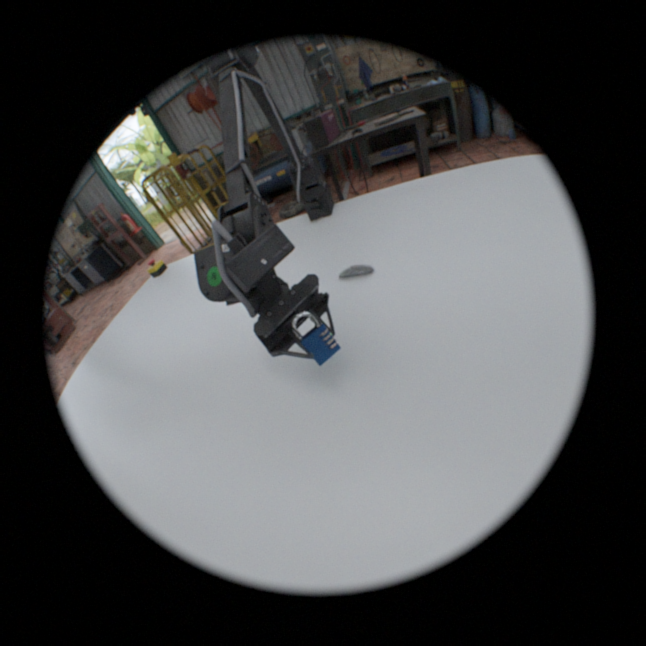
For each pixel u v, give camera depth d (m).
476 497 0.215
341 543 0.233
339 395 0.361
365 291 0.497
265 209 0.364
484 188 0.595
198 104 3.026
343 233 0.709
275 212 3.712
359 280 0.530
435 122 2.815
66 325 4.130
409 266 0.498
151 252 5.616
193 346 0.607
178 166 2.974
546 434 0.221
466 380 0.303
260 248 0.236
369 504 0.251
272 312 0.305
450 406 0.290
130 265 5.935
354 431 0.316
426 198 0.669
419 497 0.238
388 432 0.299
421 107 3.007
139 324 0.861
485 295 0.377
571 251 0.357
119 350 0.784
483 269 0.415
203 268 0.292
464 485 0.228
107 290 5.194
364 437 0.306
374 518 0.240
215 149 3.950
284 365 0.444
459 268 0.440
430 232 0.550
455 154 2.751
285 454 0.329
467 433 0.261
